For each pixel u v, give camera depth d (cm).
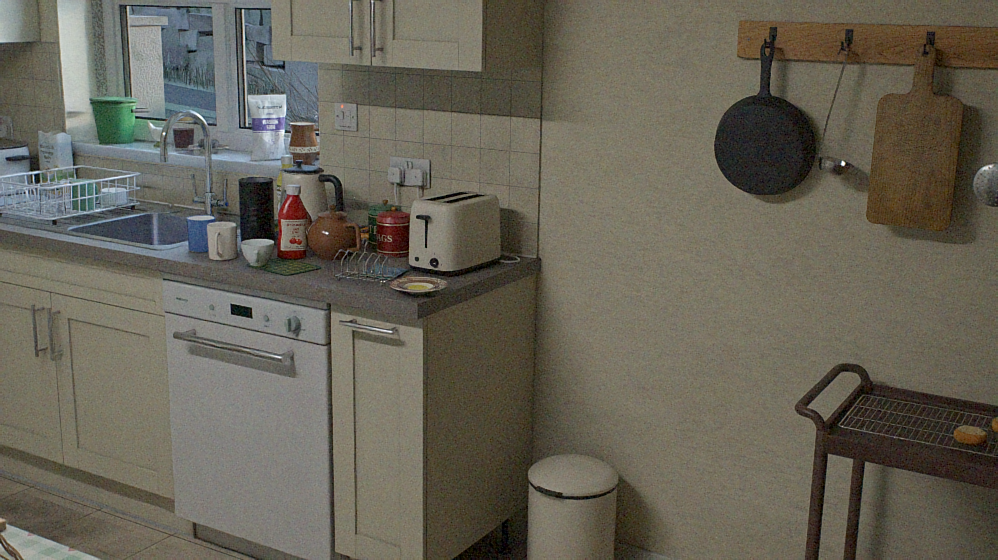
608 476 311.3
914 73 261.4
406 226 325.0
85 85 427.3
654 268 311.3
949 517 283.4
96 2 426.5
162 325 330.8
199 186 392.0
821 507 250.0
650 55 299.9
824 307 289.2
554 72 315.2
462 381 302.4
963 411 268.4
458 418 303.2
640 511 328.6
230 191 385.0
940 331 275.8
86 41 425.0
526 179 325.3
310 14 315.0
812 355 293.3
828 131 280.1
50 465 382.1
